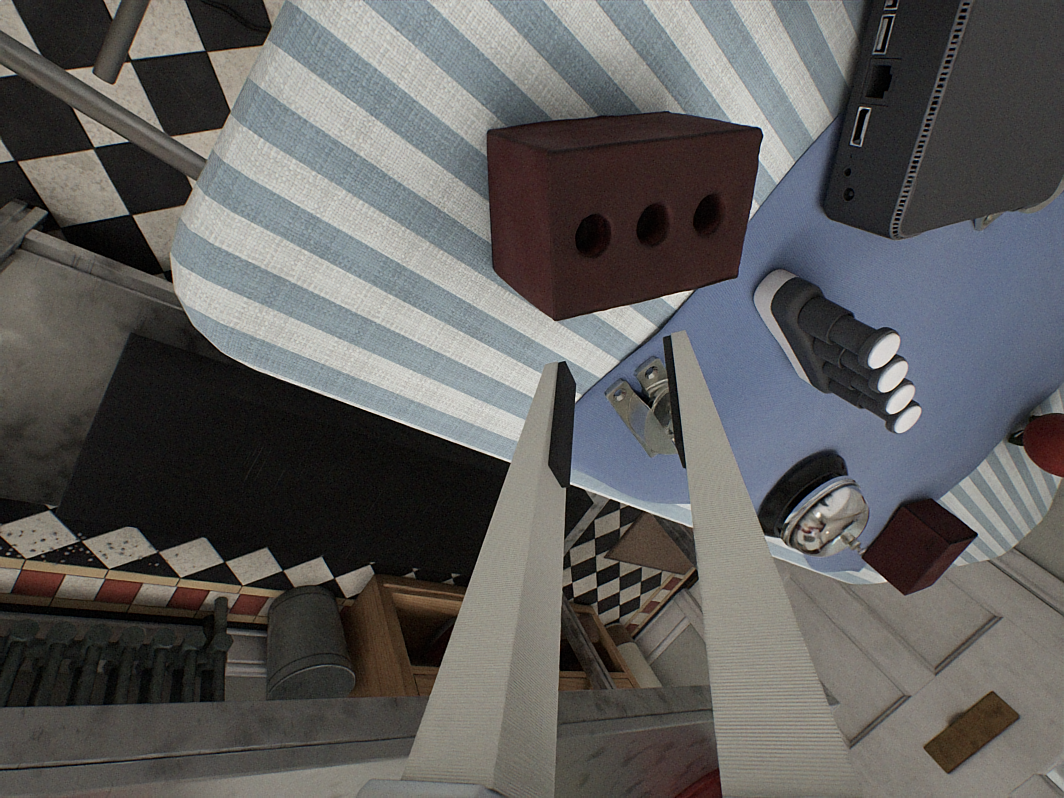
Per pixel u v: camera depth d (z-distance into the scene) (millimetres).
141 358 782
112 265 787
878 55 210
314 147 163
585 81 185
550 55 176
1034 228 353
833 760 55
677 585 2368
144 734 336
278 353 193
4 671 970
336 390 212
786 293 254
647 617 2420
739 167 169
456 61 166
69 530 1109
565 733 543
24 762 292
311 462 964
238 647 1412
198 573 1298
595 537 1903
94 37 739
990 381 456
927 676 1709
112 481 833
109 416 779
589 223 171
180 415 821
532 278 176
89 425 870
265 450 913
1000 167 227
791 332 265
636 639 2475
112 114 152
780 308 257
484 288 213
